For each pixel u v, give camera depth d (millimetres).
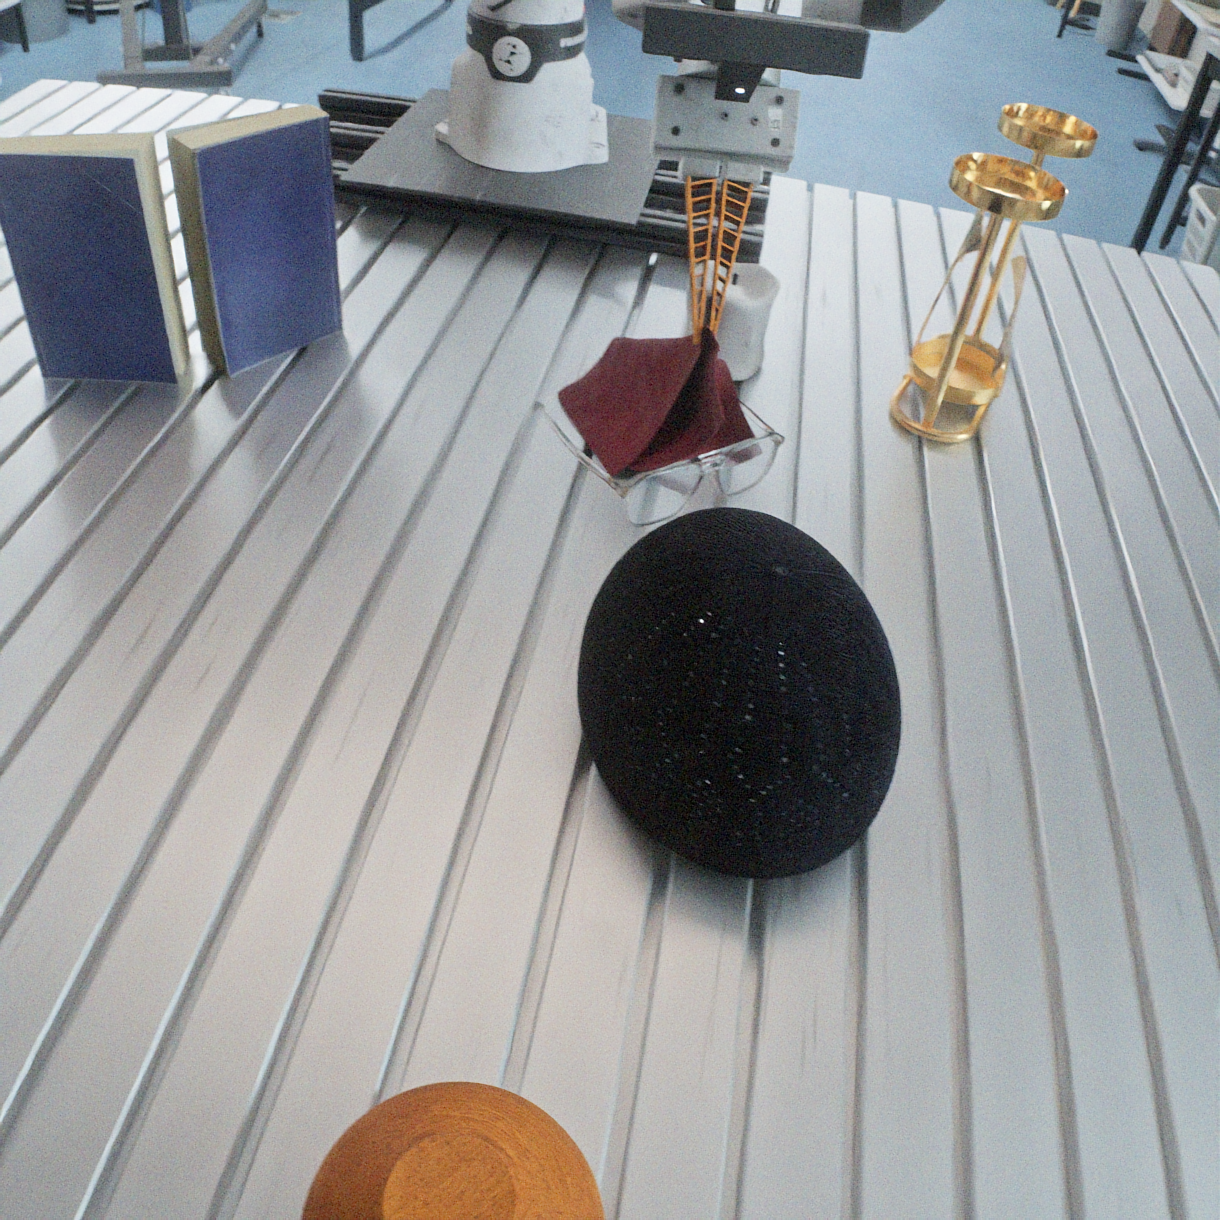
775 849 486
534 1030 449
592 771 554
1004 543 732
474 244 975
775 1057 451
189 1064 419
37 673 557
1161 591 713
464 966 467
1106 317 1019
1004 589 700
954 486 775
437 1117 375
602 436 760
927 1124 434
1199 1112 446
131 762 523
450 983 460
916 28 5229
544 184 1005
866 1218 404
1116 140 4257
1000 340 952
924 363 883
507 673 596
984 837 548
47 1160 382
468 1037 443
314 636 600
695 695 475
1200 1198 417
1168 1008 483
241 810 511
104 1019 427
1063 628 674
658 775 491
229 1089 414
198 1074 416
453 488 710
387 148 1036
